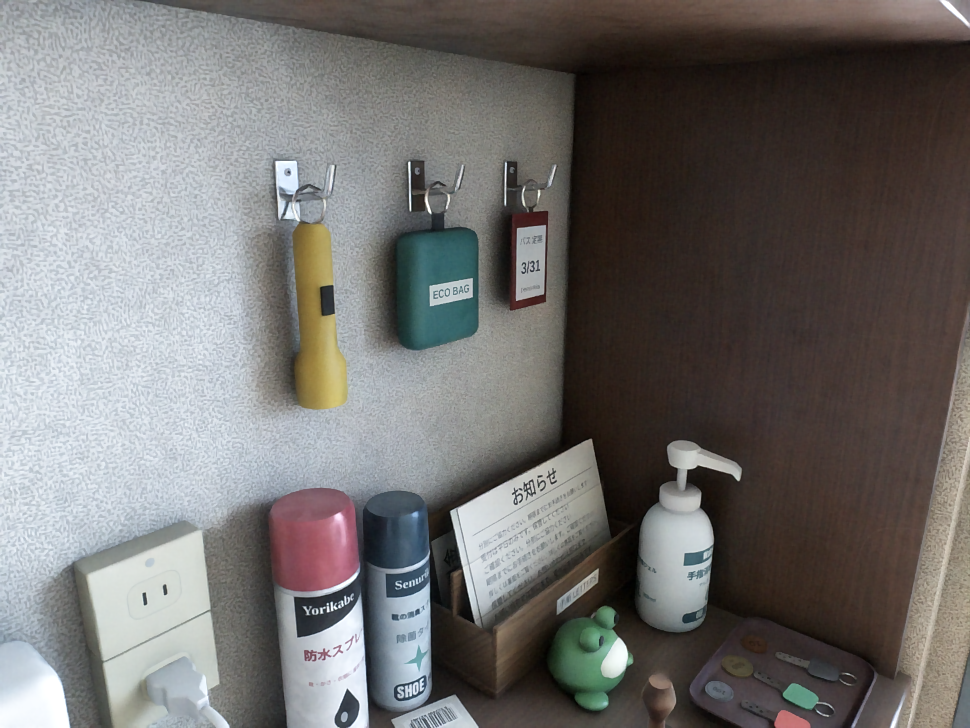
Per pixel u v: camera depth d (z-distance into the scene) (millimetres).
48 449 398
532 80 657
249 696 540
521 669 618
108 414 419
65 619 423
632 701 596
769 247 614
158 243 423
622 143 682
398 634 561
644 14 405
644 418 732
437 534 644
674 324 687
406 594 553
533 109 666
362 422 575
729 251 638
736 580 703
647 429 732
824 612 652
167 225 425
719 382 670
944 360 548
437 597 662
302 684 496
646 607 688
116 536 437
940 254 535
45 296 382
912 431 573
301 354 489
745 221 623
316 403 490
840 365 597
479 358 674
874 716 583
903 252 550
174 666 453
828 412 612
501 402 714
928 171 528
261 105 456
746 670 623
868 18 409
